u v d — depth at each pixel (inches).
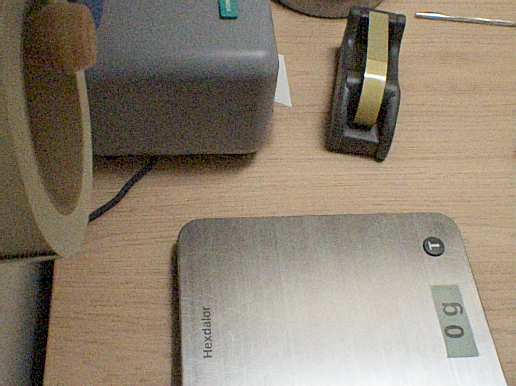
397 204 23.65
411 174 24.50
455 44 28.91
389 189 24.01
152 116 21.26
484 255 22.72
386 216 22.25
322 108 26.03
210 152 23.14
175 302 20.72
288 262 20.90
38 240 8.49
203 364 18.75
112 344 19.76
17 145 7.68
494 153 25.45
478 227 23.38
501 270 22.43
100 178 23.18
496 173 24.88
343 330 19.72
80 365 19.31
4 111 7.47
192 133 22.10
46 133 11.10
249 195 23.32
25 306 20.51
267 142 24.79
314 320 19.83
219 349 19.04
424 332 19.91
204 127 21.91
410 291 20.68
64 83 11.03
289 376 18.76
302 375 18.81
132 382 19.15
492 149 25.56
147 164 23.39
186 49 19.97
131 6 20.82
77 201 10.37
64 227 9.45
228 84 20.39
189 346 19.02
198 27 20.53
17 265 19.58
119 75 19.79
